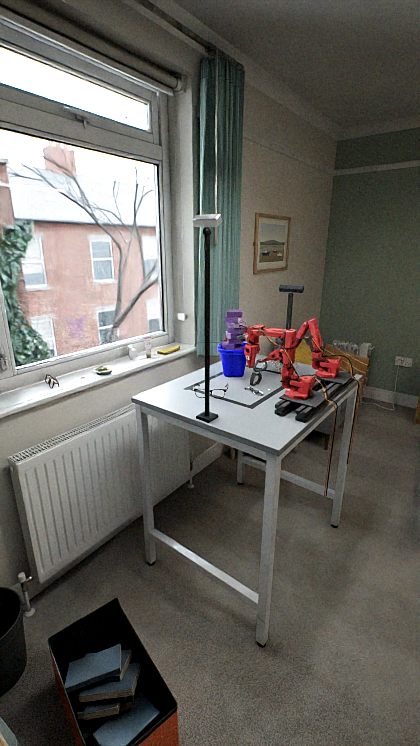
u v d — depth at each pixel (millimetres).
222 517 2137
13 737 844
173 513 2170
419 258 3235
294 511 2184
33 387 1601
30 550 1515
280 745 1161
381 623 1535
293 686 1316
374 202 3333
